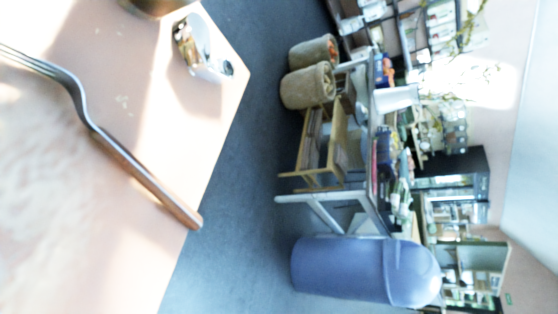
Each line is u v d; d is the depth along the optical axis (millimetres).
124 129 216
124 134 215
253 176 1928
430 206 4344
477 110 5073
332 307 2792
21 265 154
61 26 188
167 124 251
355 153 3148
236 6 2024
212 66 282
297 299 2218
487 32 3501
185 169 262
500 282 5028
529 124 4913
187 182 262
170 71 262
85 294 179
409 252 1952
